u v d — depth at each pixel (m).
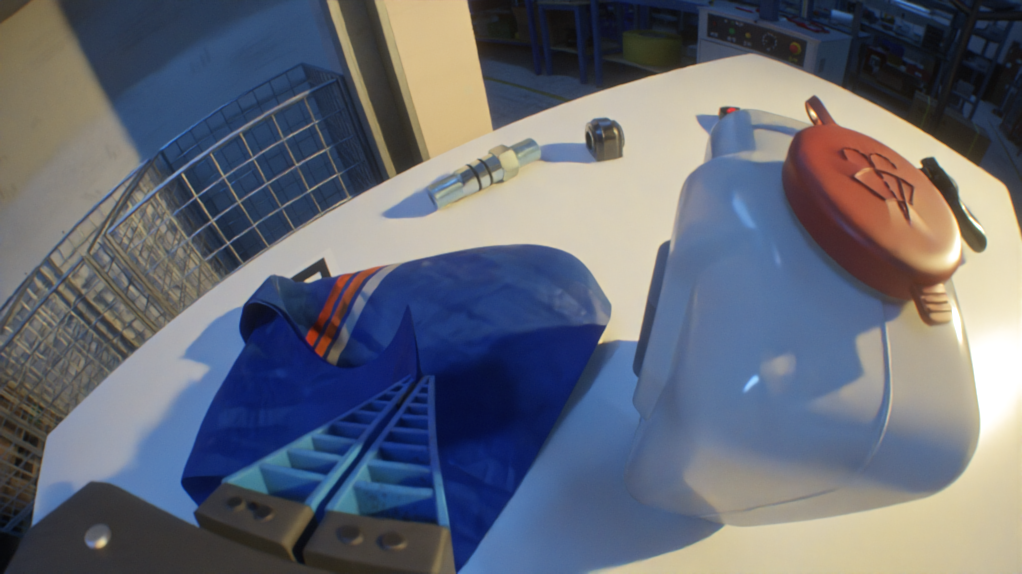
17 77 0.300
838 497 0.058
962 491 0.112
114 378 0.308
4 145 0.346
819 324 0.057
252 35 0.764
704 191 0.088
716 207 0.081
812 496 0.062
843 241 0.055
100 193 0.668
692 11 1.482
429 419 0.110
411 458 0.091
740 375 0.059
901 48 2.868
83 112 0.508
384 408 0.116
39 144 0.436
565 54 3.217
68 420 0.268
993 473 0.105
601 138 0.390
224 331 0.326
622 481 0.196
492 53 3.602
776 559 0.143
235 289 0.369
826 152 0.064
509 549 0.179
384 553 0.052
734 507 0.102
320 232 0.407
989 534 0.083
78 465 0.221
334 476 0.073
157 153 0.711
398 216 0.397
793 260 0.066
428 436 0.101
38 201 0.500
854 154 0.062
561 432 0.222
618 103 0.524
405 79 0.540
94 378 0.876
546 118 0.511
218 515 0.051
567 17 2.733
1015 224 0.238
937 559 0.095
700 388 0.065
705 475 0.076
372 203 0.426
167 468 0.224
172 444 0.241
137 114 0.648
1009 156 1.584
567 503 0.193
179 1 0.544
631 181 0.379
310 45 0.902
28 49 0.290
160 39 0.574
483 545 0.182
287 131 1.030
